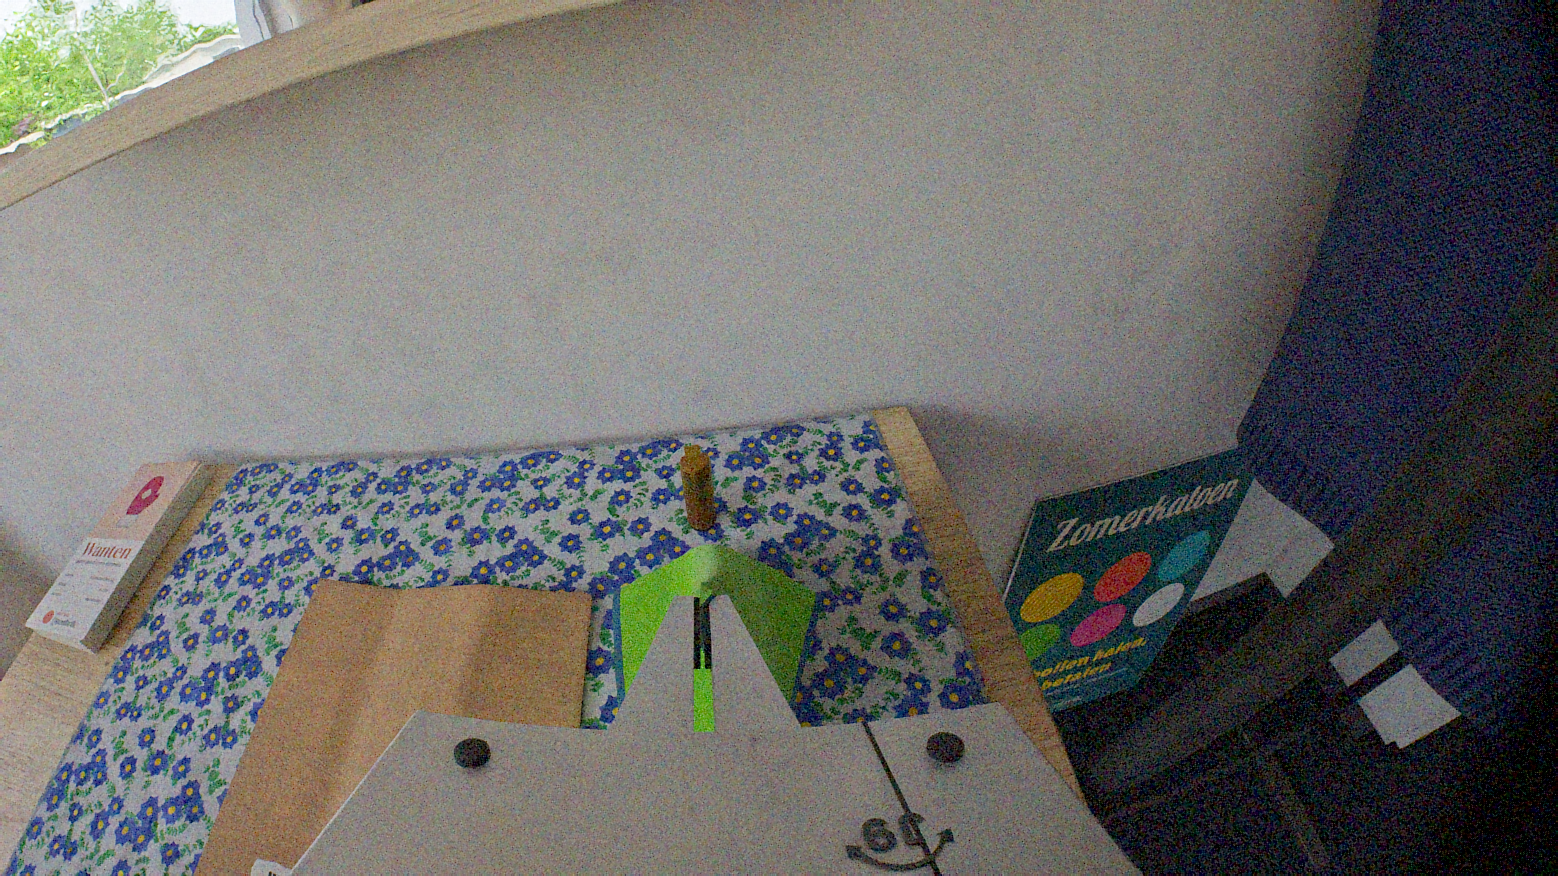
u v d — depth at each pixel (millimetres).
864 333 409
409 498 426
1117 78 292
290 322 407
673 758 75
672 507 387
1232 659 121
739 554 308
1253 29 256
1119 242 360
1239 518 605
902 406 433
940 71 301
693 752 76
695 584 222
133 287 387
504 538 382
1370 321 208
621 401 447
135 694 275
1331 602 87
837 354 420
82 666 290
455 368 430
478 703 267
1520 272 113
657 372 430
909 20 286
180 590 356
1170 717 145
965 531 325
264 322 407
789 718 106
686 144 333
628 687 278
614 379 434
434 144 332
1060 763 194
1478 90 118
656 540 365
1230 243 354
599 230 366
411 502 422
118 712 261
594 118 325
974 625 271
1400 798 346
